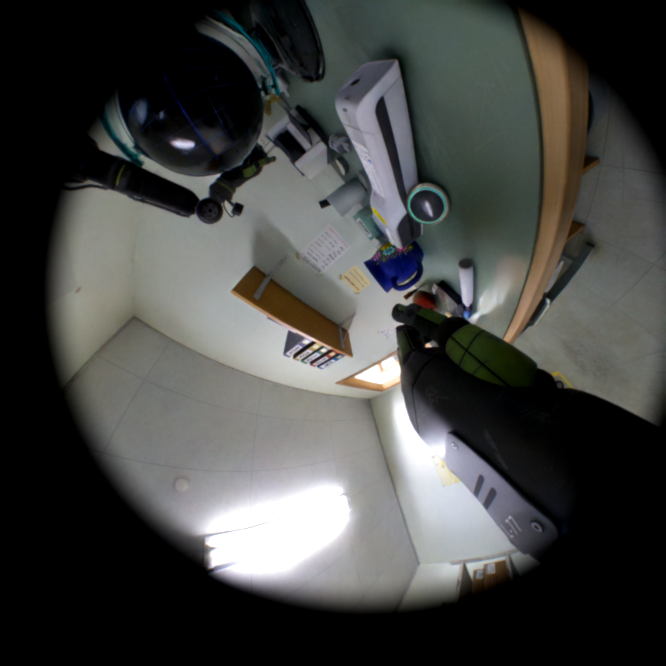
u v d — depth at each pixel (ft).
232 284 1.859
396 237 0.618
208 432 1.573
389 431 5.683
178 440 0.994
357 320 3.049
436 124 0.195
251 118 0.229
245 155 0.337
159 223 0.935
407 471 3.966
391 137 0.231
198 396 1.884
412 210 0.442
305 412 4.099
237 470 1.443
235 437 1.962
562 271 1.507
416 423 0.198
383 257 0.945
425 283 1.641
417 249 0.930
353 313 2.898
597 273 0.882
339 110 0.199
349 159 0.788
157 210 0.842
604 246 0.676
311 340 2.139
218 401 2.217
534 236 0.188
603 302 0.874
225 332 2.330
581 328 1.390
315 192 1.532
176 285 1.475
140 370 1.049
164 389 1.319
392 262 0.921
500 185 0.191
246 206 1.359
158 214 0.874
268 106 0.639
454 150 0.218
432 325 0.258
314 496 1.999
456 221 0.412
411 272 0.975
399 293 2.896
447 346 0.203
